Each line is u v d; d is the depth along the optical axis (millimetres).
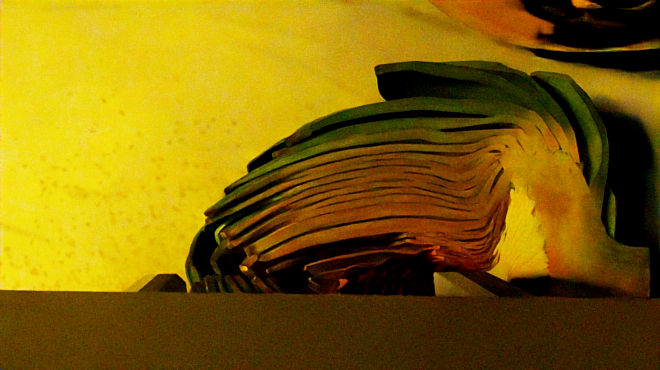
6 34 173
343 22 145
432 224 91
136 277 151
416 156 91
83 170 160
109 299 51
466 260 93
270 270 83
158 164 154
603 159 103
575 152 101
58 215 160
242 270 83
